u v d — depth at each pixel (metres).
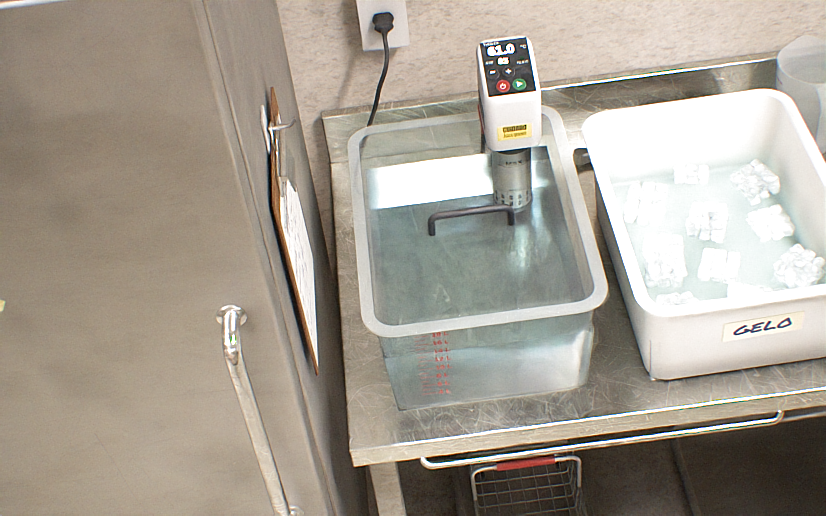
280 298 1.432
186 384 1.434
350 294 1.910
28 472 1.528
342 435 2.053
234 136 1.217
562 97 2.072
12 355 1.371
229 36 1.263
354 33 1.981
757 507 2.288
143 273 1.297
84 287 1.304
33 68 1.100
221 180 1.215
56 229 1.241
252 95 1.398
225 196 1.230
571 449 1.761
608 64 2.072
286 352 1.420
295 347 1.504
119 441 1.500
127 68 1.109
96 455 1.516
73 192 1.208
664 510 2.303
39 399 1.429
